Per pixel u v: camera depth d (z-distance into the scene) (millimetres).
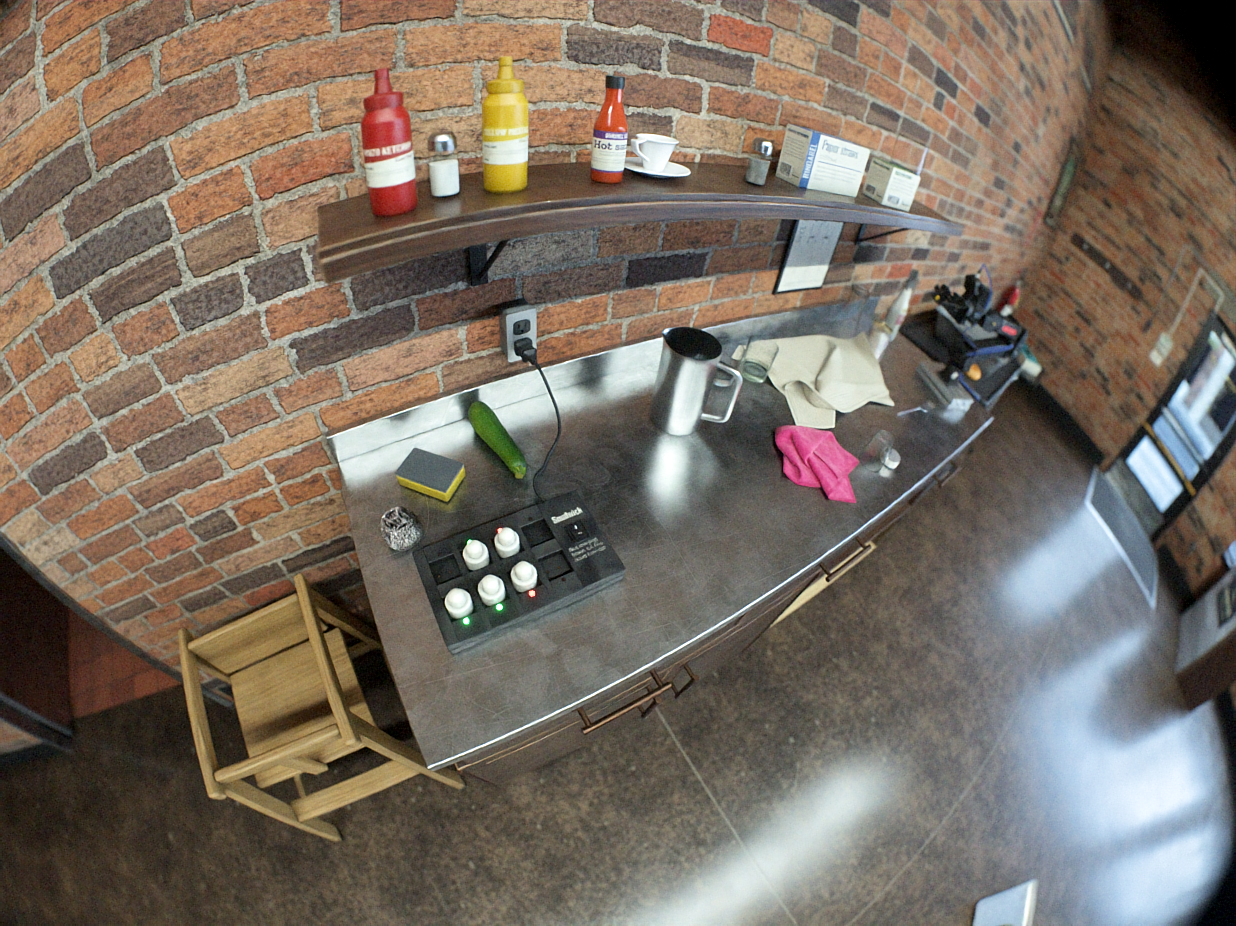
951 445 1011
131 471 586
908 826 1109
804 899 992
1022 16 497
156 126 287
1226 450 1028
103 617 716
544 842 1142
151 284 431
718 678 1515
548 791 1249
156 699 1190
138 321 450
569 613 686
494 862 1087
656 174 590
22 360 322
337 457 829
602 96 579
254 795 713
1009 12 494
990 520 2051
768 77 638
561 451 891
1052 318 2656
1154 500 1996
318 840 1037
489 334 840
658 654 652
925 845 1045
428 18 381
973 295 903
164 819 904
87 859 615
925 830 1085
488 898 1007
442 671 613
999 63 698
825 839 1126
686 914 993
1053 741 1197
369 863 1024
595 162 545
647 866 1102
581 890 1047
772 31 553
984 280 1906
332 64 373
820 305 1261
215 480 719
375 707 1363
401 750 904
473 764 712
